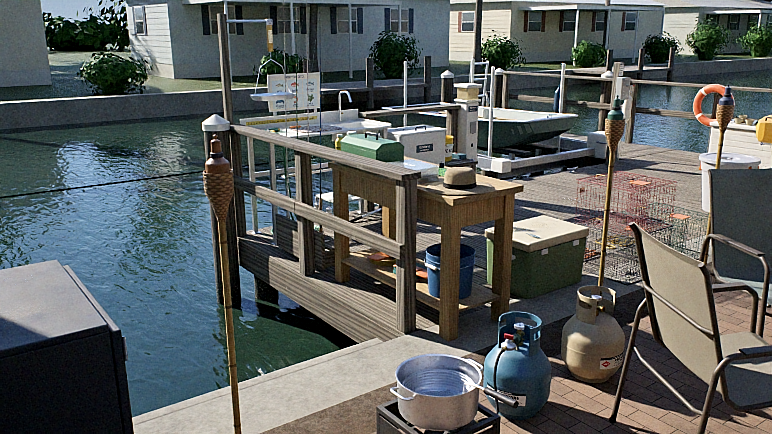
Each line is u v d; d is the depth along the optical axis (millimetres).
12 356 1166
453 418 2413
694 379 3448
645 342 3853
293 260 5230
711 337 2430
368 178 4230
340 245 4685
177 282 6319
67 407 1242
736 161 6252
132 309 5715
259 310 5688
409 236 3824
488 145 8877
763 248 3830
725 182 3800
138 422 3089
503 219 3933
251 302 5854
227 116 5612
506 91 12347
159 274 6525
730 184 3806
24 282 1460
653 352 3735
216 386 4484
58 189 9920
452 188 3758
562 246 4536
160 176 10782
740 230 3814
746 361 2788
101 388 1273
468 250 4137
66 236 7725
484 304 4388
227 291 2544
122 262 6862
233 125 5569
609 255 4884
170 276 6472
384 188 4158
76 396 1248
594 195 7220
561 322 4117
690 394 3307
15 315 1292
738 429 3019
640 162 8966
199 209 8858
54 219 8413
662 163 8900
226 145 5469
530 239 4418
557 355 3704
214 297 5965
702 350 2523
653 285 2797
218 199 2411
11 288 1427
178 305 5795
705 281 2307
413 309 3969
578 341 3342
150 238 7643
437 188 3796
